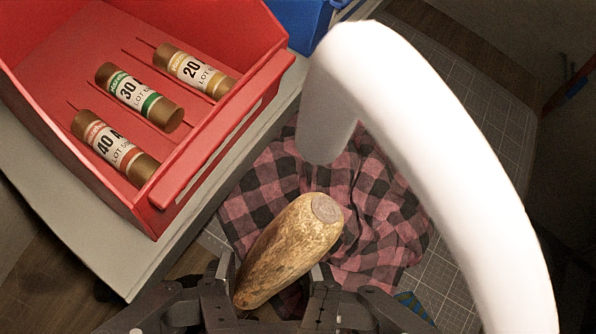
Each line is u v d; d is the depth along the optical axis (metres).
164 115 0.226
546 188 1.222
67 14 0.274
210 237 0.466
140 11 0.277
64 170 0.221
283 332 0.128
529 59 0.910
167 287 0.151
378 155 0.520
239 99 0.196
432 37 0.726
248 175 0.486
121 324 0.119
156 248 0.211
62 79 0.249
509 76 0.724
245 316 0.242
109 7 0.291
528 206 1.355
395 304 0.148
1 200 0.328
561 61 0.838
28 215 0.391
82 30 0.274
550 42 0.822
